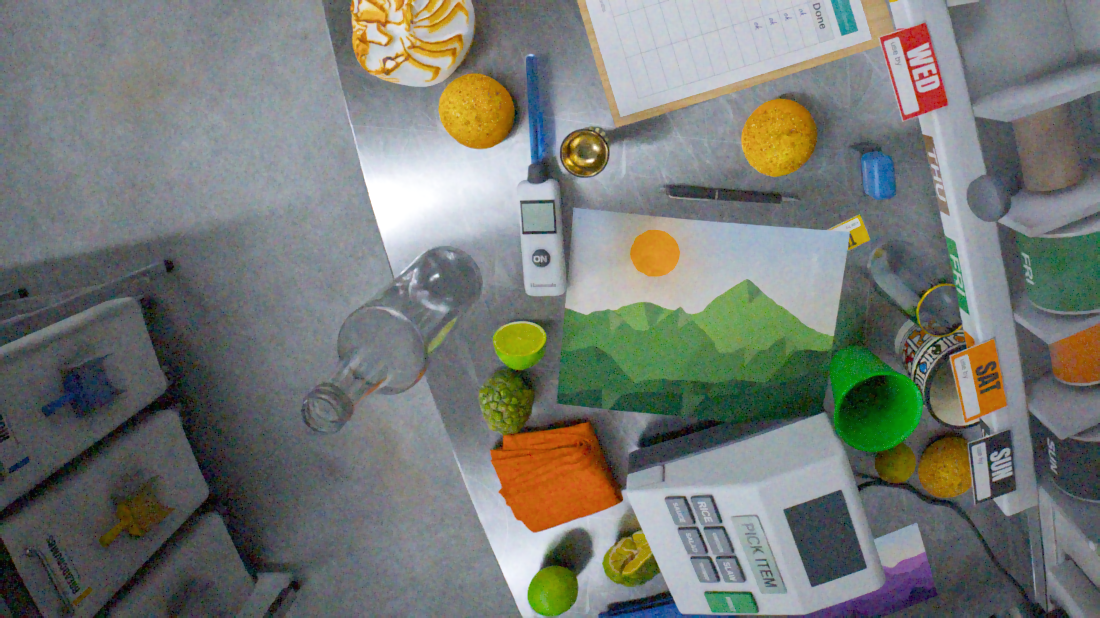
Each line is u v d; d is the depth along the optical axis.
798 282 0.680
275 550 1.535
